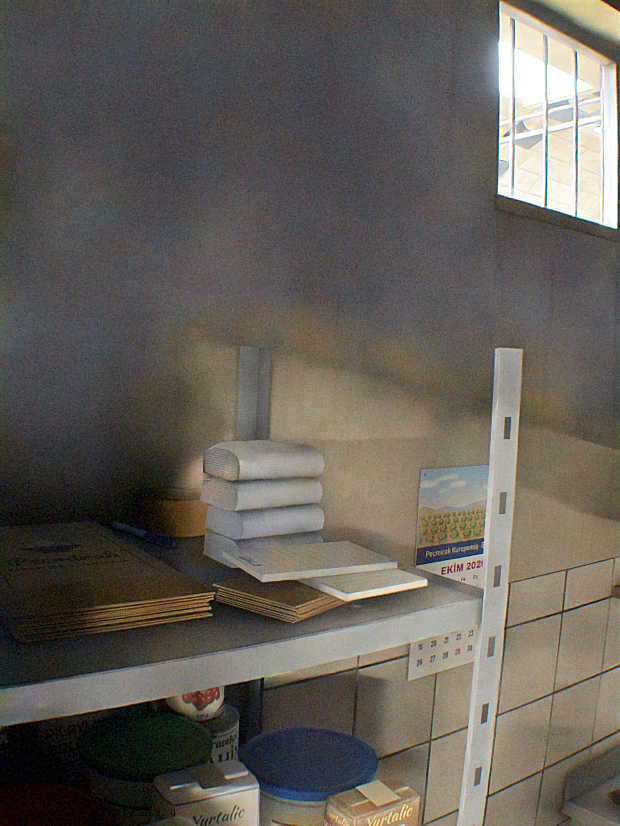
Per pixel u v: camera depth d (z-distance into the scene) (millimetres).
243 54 1115
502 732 1588
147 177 1042
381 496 1331
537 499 1589
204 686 579
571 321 1620
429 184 1352
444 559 1428
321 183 1214
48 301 974
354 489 1294
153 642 595
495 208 1457
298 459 870
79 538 841
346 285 1257
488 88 1430
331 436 1258
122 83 1009
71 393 1001
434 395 1390
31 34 928
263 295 1165
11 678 501
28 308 960
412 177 1327
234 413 1149
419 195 1339
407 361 1346
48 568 709
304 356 1217
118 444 1045
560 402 1614
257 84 1133
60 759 920
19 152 936
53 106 956
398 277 1321
